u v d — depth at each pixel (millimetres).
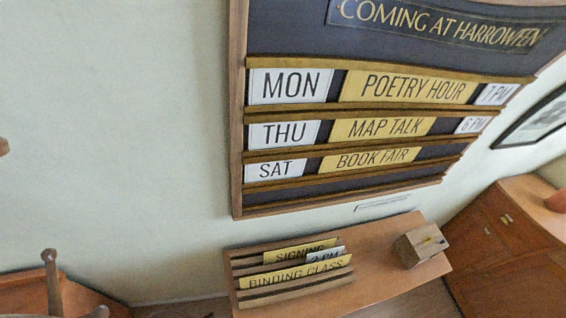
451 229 1746
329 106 498
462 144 806
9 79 317
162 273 1102
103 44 320
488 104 635
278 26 361
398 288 929
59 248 731
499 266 1357
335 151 620
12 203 515
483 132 812
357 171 722
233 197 679
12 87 326
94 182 537
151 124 462
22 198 510
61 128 403
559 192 1179
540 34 478
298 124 527
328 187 786
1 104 341
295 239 1041
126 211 658
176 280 1223
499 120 775
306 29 375
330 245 967
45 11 270
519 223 1235
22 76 318
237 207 725
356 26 382
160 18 319
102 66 345
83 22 289
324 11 355
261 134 524
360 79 468
